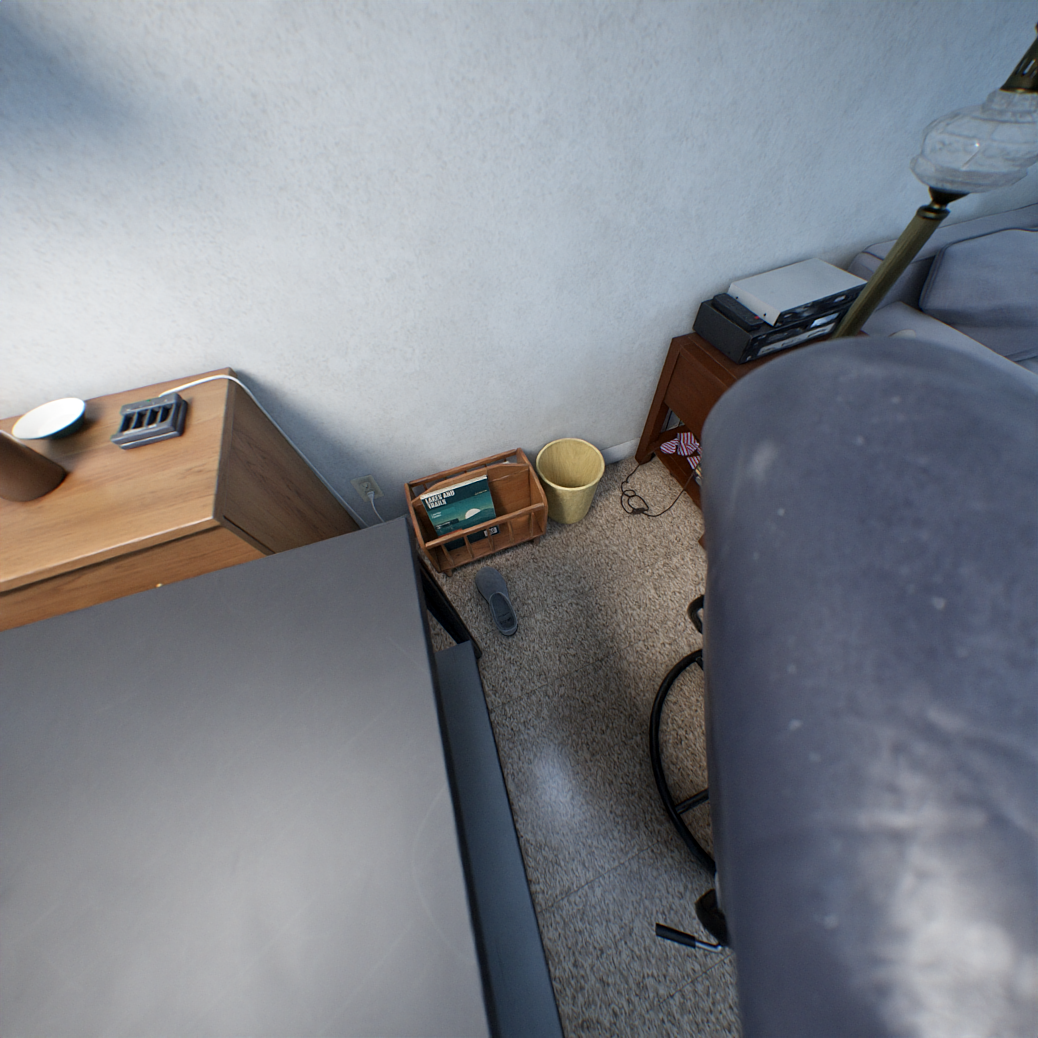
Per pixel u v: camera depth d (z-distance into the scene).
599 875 0.876
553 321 0.965
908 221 1.179
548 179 0.718
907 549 0.171
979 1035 0.105
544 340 1.000
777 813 0.165
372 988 0.283
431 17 0.516
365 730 0.381
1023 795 0.119
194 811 0.346
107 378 0.694
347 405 0.925
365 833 0.335
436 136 0.611
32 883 0.321
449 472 1.205
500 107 0.614
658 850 0.898
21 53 0.425
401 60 0.536
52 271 0.564
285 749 0.373
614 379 1.223
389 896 0.311
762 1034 0.150
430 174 0.645
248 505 0.653
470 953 0.292
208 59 0.475
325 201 0.620
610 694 1.094
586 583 1.294
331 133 0.564
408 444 1.099
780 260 1.101
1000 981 0.107
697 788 0.964
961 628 0.147
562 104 0.641
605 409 1.325
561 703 1.083
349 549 0.502
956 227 1.151
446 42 0.539
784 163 0.875
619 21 0.589
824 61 0.743
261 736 0.380
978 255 1.010
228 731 0.383
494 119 0.622
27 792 0.357
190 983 0.287
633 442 1.551
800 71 0.740
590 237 0.835
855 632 0.167
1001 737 0.127
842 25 0.708
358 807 0.345
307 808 0.346
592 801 0.954
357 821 0.340
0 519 0.540
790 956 0.146
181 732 0.383
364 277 0.727
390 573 0.481
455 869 0.320
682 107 0.711
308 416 0.908
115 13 0.428
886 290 0.746
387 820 0.340
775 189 0.917
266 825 0.340
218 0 0.446
